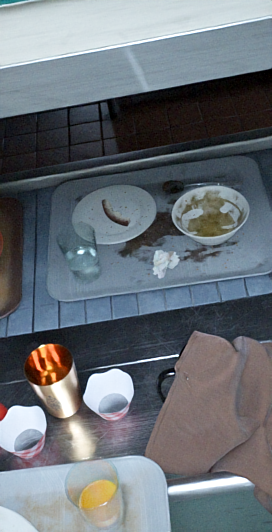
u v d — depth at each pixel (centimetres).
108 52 55.6
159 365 112.2
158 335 116.6
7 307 126.1
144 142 308.9
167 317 119.1
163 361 112.6
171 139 307.6
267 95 320.2
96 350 116.4
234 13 54.7
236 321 116.2
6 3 51.8
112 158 150.4
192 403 95.9
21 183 150.2
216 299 120.9
